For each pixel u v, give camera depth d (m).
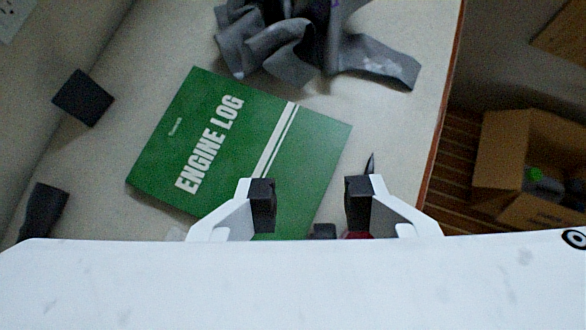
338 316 0.064
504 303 0.062
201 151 0.416
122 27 0.510
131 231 0.407
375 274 0.072
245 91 0.439
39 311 0.067
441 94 0.440
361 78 0.454
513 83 1.016
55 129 0.461
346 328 0.061
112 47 0.499
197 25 0.500
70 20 0.420
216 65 0.475
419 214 0.101
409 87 0.443
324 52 0.415
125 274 0.077
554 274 0.066
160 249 0.084
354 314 0.064
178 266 0.078
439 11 0.483
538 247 0.073
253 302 0.068
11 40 0.345
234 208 0.112
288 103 0.429
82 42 0.456
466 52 0.980
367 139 0.426
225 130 0.423
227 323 0.064
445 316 0.061
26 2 0.339
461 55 1.001
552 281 0.064
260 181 0.127
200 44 0.488
